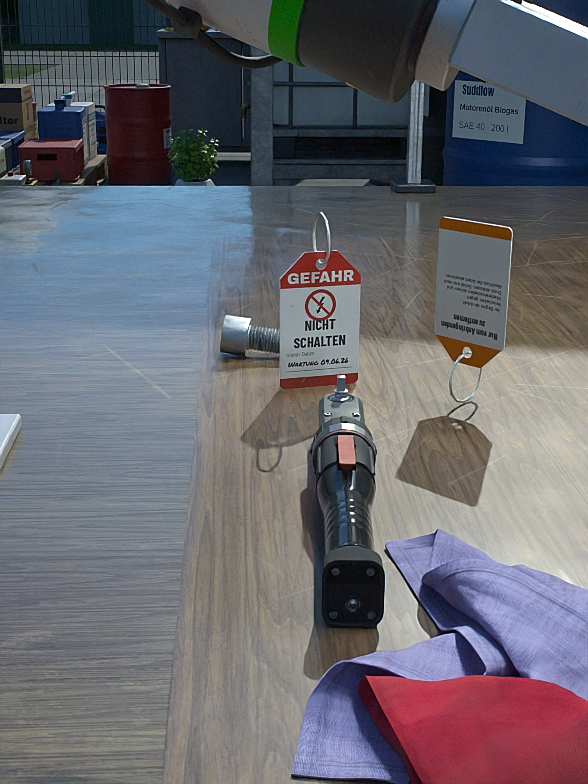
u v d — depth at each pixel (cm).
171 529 63.3
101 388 85.9
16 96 679.8
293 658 50.9
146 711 47.2
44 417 79.9
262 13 55.7
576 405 82.9
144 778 43.1
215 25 58.6
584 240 139.5
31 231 142.5
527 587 51.0
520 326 102.7
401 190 172.4
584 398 84.3
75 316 105.0
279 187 176.9
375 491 63.8
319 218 152.4
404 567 58.8
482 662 49.0
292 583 57.4
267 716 46.8
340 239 138.9
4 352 94.3
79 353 94.2
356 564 53.2
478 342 81.1
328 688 47.2
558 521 64.5
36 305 108.6
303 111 458.7
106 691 48.5
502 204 163.9
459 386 86.7
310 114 459.3
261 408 81.7
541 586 51.3
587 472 71.2
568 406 82.6
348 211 157.6
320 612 54.7
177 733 45.7
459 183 348.3
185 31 58.2
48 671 49.9
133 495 67.5
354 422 68.5
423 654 48.9
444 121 398.4
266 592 56.5
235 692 48.4
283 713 47.0
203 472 70.7
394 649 51.7
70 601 55.7
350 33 54.7
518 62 53.3
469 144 341.5
